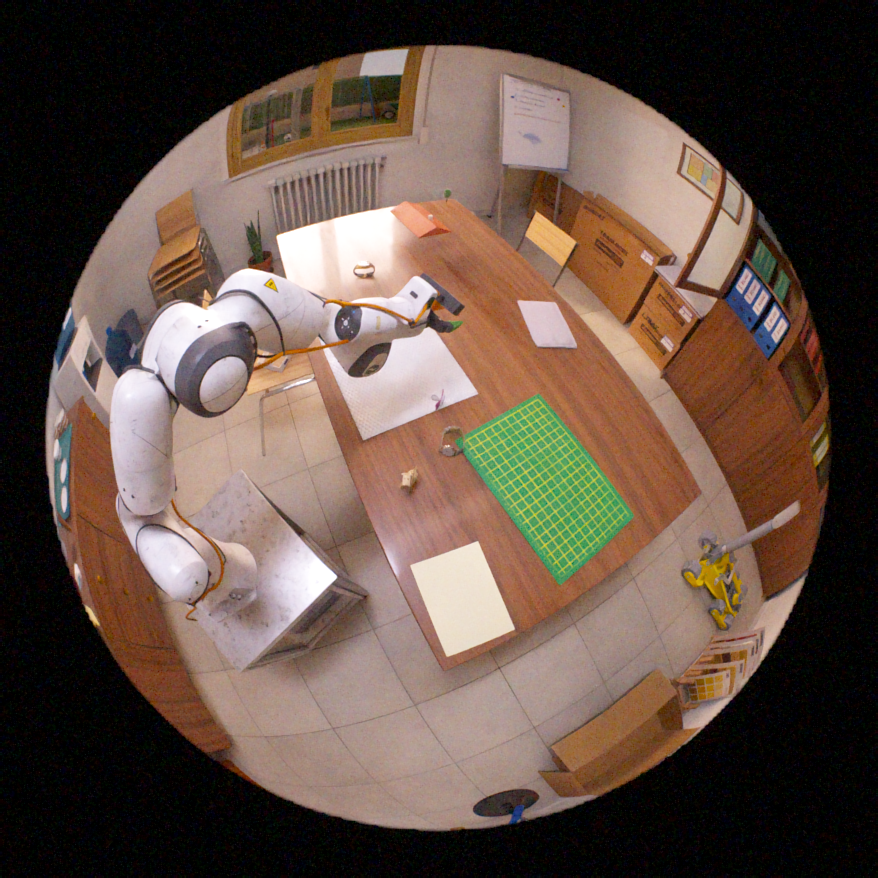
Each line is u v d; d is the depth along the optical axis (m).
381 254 1.290
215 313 0.353
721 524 1.659
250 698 1.069
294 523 1.238
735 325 1.358
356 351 0.650
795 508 0.761
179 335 0.306
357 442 0.903
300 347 0.495
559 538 0.824
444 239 1.377
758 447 1.430
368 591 1.409
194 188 1.393
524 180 2.670
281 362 1.366
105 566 0.729
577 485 0.894
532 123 1.679
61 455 0.666
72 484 0.644
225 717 0.960
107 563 0.757
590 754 0.844
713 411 1.754
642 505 0.883
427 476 0.877
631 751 0.951
